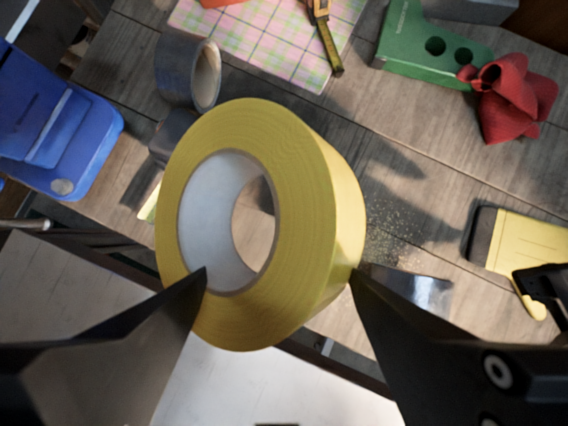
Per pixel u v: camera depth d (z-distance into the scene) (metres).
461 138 0.362
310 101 0.368
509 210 0.352
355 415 0.309
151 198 0.337
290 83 0.369
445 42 0.345
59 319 0.318
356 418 0.309
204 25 0.372
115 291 0.322
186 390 0.311
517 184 0.355
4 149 0.225
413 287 0.252
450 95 0.368
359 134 0.362
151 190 0.352
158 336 0.081
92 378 0.057
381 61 0.350
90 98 0.288
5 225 0.287
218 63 0.335
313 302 0.091
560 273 0.203
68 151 0.282
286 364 0.314
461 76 0.331
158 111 0.364
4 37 0.207
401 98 0.367
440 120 0.364
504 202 0.353
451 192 0.354
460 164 0.358
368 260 0.343
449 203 0.353
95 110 0.286
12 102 0.215
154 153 0.290
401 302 0.086
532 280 0.221
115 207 0.350
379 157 0.359
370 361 1.187
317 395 0.311
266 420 0.308
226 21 0.373
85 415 0.055
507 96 0.316
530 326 0.337
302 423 0.308
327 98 0.367
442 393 0.063
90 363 0.056
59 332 0.317
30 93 0.224
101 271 0.324
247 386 0.312
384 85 0.369
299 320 0.094
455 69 0.342
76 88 0.289
